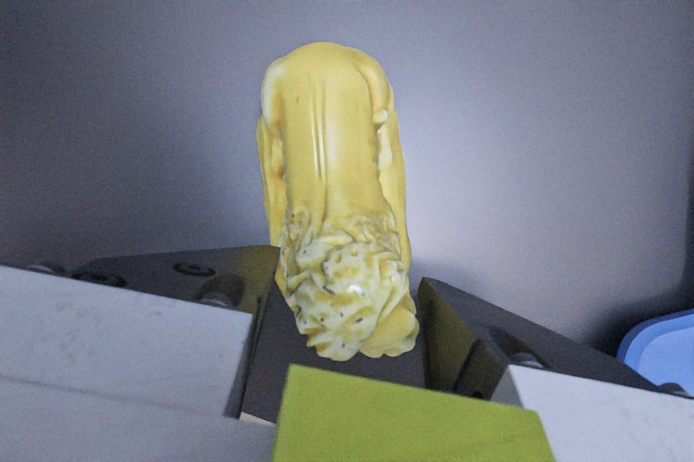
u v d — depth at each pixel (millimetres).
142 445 55
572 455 67
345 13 188
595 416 75
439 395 56
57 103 192
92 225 195
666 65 189
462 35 189
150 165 193
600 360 99
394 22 189
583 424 73
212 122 192
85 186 194
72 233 196
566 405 75
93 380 62
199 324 74
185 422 58
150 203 195
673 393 89
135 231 195
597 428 73
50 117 192
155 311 74
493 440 52
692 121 191
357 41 189
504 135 192
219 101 191
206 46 190
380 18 188
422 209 194
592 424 73
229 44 190
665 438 74
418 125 192
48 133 193
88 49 190
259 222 195
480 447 51
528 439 53
